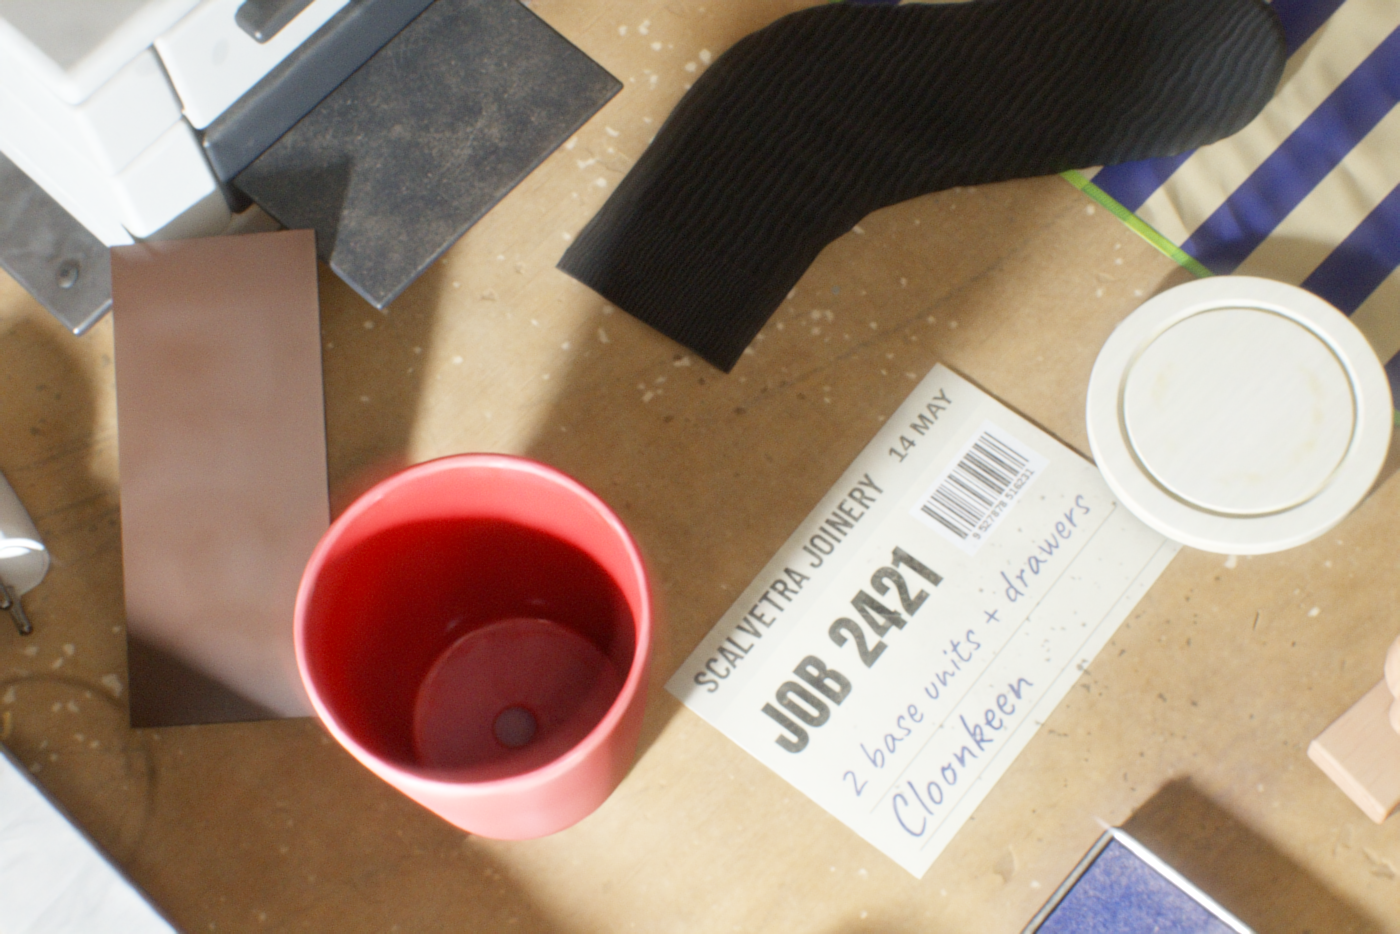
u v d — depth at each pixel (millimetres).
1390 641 879
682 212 964
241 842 884
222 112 910
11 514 909
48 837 837
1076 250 949
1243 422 907
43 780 899
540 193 977
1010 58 978
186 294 907
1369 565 891
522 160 920
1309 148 957
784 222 957
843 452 924
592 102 927
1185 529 893
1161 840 858
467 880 872
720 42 998
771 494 920
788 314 948
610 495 925
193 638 897
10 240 981
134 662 899
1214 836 857
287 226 918
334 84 939
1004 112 968
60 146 899
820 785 874
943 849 862
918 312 944
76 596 926
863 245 957
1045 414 924
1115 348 922
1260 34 966
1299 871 850
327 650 821
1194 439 906
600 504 816
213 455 902
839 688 888
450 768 880
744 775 879
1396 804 842
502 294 961
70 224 982
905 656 890
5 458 950
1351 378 911
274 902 874
